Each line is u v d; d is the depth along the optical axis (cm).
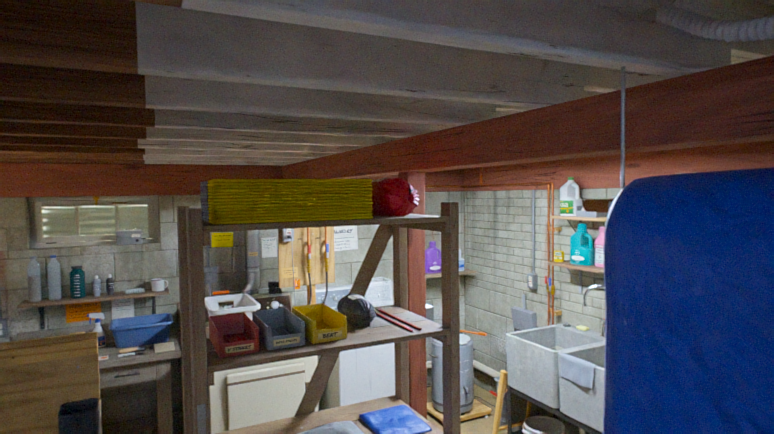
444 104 173.0
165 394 317.6
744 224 69.4
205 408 140.7
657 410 80.7
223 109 140.6
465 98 128.9
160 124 170.3
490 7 80.9
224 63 101.6
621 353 87.0
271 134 227.6
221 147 256.9
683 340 76.2
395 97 164.5
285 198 154.5
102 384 301.8
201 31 99.5
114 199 359.5
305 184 157.3
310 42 109.4
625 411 86.6
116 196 360.0
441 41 80.3
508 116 156.3
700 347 73.8
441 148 191.2
